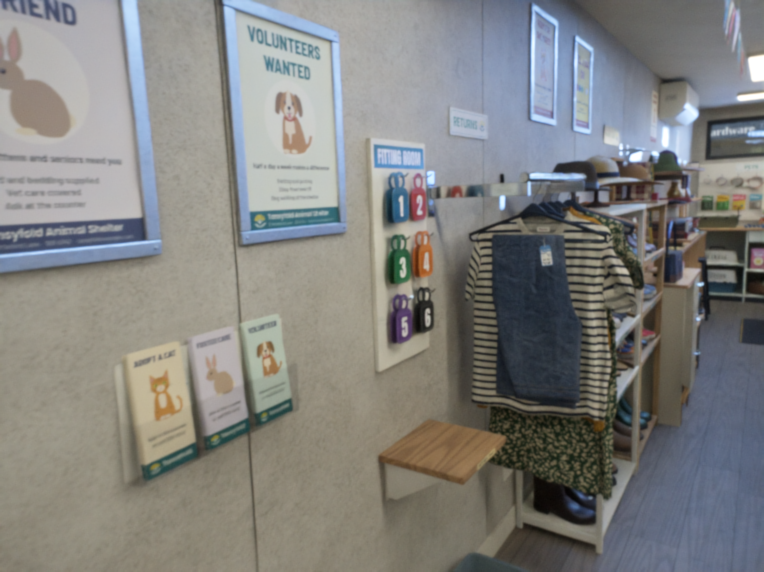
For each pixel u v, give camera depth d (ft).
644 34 11.728
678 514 8.446
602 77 11.184
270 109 3.800
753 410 12.165
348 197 4.586
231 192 3.581
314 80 4.150
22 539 2.671
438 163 5.820
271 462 4.011
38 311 2.665
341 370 4.634
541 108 8.304
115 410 3.009
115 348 2.988
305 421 4.292
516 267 5.500
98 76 2.828
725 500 8.787
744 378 14.136
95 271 2.877
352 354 4.749
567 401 5.413
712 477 9.470
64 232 2.729
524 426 6.579
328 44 4.260
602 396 5.589
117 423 3.023
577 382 5.343
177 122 3.226
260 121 3.731
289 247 4.041
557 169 7.547
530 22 7.734
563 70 9.102
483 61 6.585
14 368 2.595
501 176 7.198
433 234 5.815
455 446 5.270
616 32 11.466
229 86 3.485
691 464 9.918
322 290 4.375
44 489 2.737
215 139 3.451
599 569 7.292
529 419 6.540
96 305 2.891
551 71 8.576
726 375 14.391
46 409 2.720
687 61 14.533
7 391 2.577
